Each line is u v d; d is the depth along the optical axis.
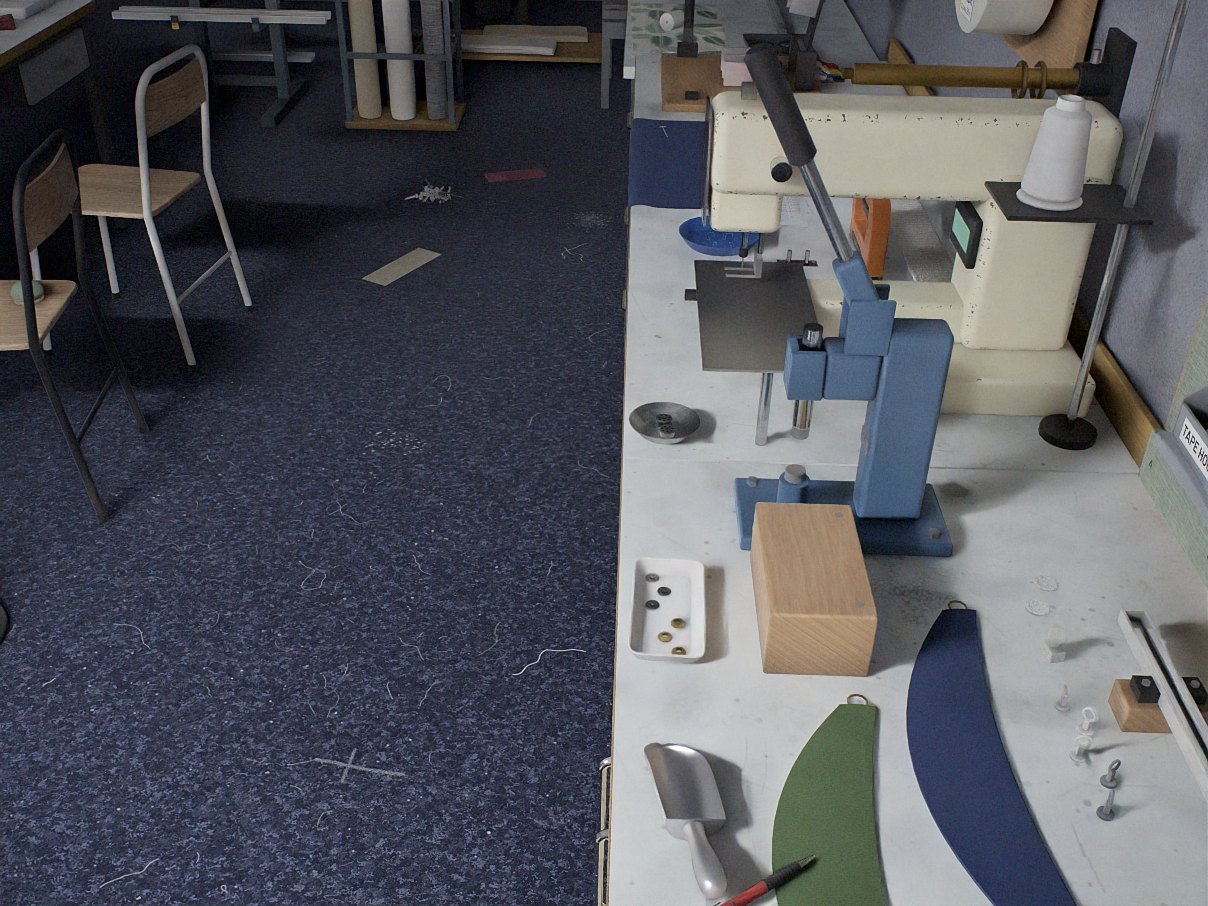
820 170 1.451
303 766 2.198
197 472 2.992
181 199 4.518
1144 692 1.067
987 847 0.967
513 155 4.995
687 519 1.345
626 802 1.006
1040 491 1.404
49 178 2.542
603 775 1.259
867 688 1.125
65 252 4.094
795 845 0.965
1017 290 1.521
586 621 2.548
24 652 2.438
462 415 3.244
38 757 2.205
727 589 1.243
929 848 0.972
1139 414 1.450
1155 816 1.003
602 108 5.557
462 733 2.273
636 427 1.485
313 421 3.205
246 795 2.139
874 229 1.832
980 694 1.114
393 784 2.166
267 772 2.182
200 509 2.862
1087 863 0.962
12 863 2.009
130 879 1.987
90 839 2.053
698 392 1.584
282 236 4.242
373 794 2.146
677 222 2.074
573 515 2.868
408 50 5.119
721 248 1.931
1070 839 0.982
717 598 1.231
